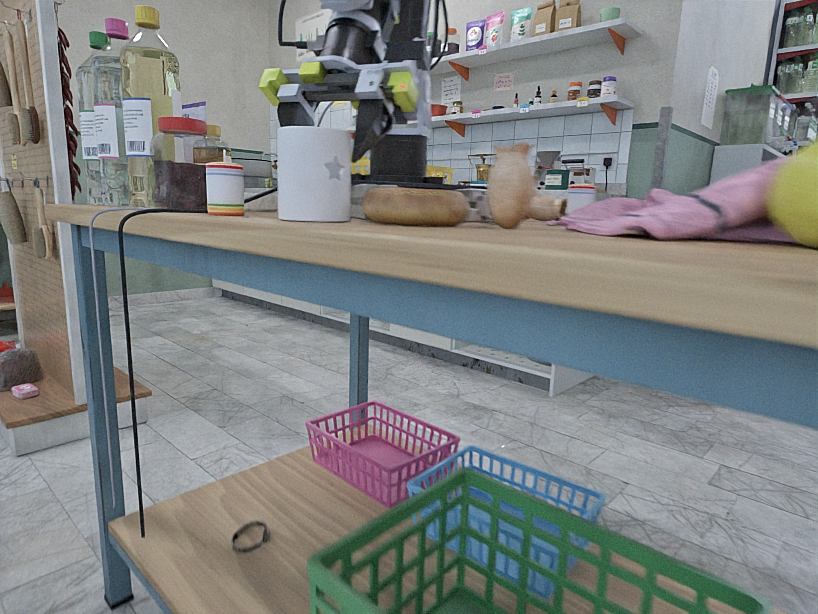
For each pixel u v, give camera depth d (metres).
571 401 2.255
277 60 4.342
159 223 0.576
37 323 2.042
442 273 0.305
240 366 2.579
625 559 0.941
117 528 0.980
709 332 0.243
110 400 0.974
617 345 0.274
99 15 3.479
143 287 3.958
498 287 0.279
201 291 4.296
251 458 1.665
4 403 1.728
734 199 0.352
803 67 3.665
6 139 2.026
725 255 0.250
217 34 4.068
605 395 2.344
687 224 0.355
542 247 0.263
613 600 0.840
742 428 2.030
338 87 0.521
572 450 1.796
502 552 0.772
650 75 2.394
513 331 0.317
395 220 0.461
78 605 1.047
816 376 0.217
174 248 0.639
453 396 2.271
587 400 2.274
